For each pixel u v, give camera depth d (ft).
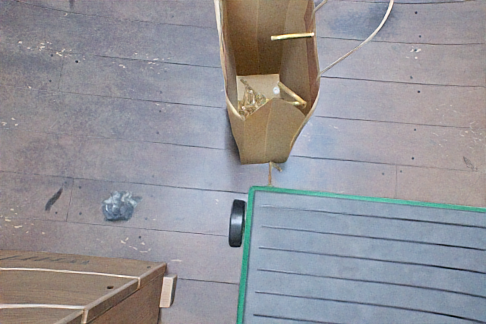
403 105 2.408
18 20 2.516
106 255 2.264
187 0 2.542
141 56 2.476
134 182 2.337
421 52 2.465
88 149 2.374
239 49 2.048
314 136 2.379
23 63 2.470
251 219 1.936
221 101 2.422
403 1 2.525
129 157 2.364
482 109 2.399
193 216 2.298
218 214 2.299
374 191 2.317
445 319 1.843
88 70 2.462
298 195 1.948
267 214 1.931
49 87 2.444
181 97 2.428
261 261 1.891
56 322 0.944
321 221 1.923
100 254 2.265
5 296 1.180
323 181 2.330
